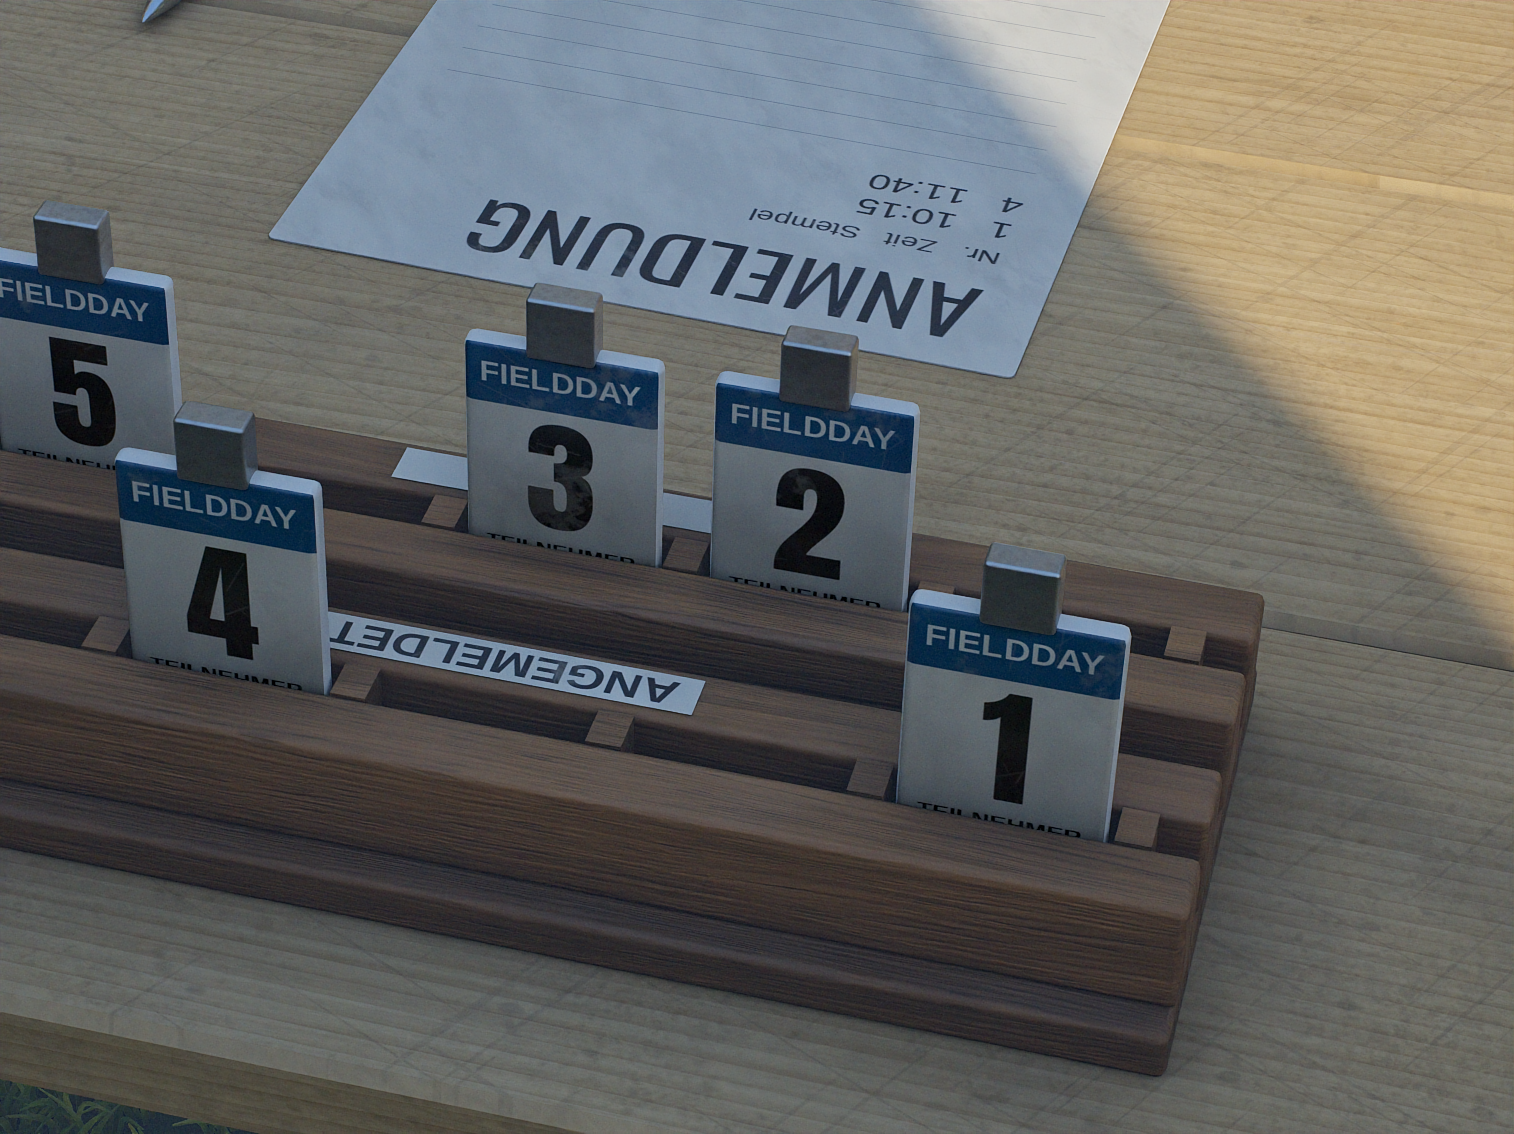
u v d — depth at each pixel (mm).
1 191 1068
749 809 814
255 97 1111
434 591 877
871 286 1042
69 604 862
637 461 866
